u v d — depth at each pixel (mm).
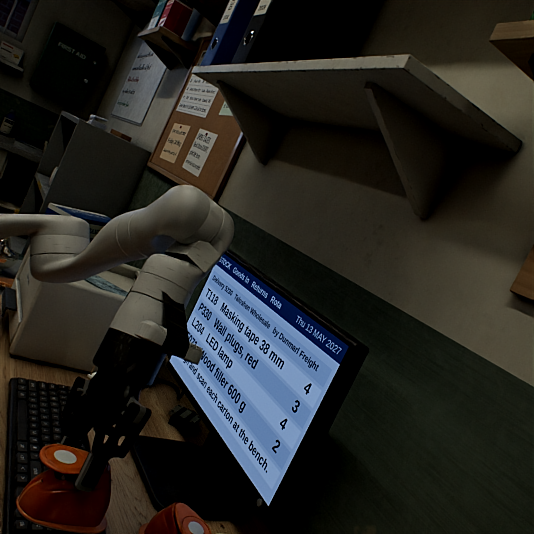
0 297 1449
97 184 2416
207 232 670
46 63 3726
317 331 840
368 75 787
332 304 1064
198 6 2246
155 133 2539
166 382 1393
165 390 1354
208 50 1407
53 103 3955
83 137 2333
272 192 1417
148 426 1141
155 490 913
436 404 794
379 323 943
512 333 734
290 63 972
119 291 1357
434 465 763
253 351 955
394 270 956
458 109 753
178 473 994
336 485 898
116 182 2449
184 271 648
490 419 718
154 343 586
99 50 3843
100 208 2453
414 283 908
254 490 839
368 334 956
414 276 913
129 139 2733
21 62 3792
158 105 2666
